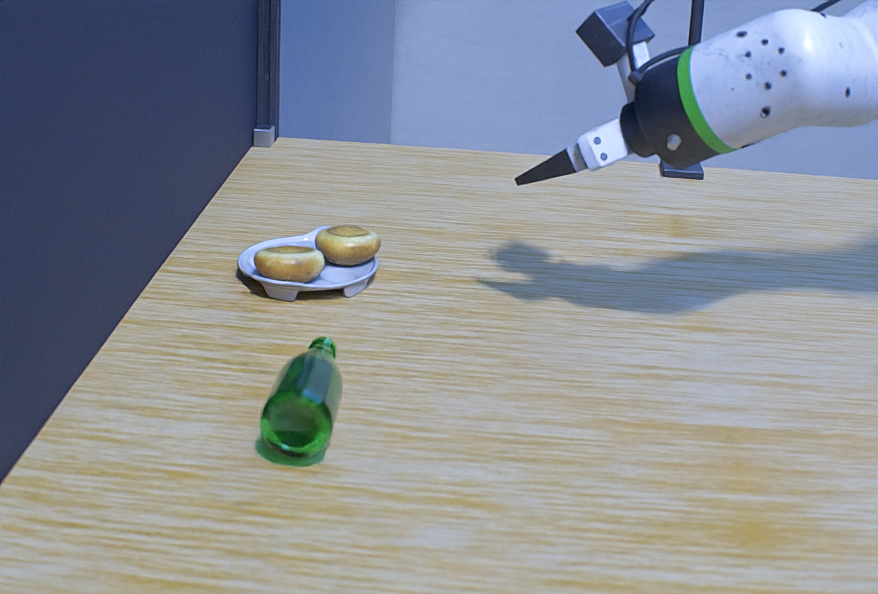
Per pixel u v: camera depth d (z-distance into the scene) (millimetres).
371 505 1049
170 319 1368
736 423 1206
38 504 1018
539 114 4145
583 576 967
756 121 1157
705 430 1191
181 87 1534
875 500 1080
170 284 1456
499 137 4184
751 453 1153
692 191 1861
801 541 1019
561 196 1811
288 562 967
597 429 1186
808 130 4066
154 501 1035
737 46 1152
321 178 1837
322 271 1470
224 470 1087
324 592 933
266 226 1645
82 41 1172
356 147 1985
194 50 1580
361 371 1277
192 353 1294
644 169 1950
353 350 1320
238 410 1188
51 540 972
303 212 1701
